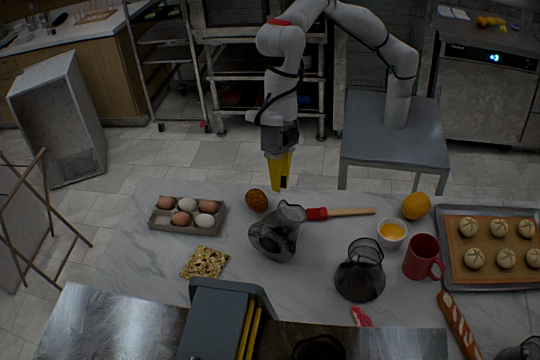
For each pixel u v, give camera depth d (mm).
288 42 745
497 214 1017
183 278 967
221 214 1104
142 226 1108
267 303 715
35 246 2148
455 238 973
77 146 2444
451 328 780
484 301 824
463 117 2327
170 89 3477
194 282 704
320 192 1155
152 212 1112
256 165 2604
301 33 752
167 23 2691
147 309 775
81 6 2920
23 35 2648
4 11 2999
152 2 2867
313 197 1142
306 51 2454
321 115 2594
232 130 2916
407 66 1190
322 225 1063
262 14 2097
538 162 2403
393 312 846
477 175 2366
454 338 768
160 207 1121
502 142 2381
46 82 2067
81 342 712
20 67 2719
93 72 2676
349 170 2500
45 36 2626
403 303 860
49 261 2105
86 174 2613
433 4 1824
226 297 676
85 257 2122
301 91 2747
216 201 1128
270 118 781
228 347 603
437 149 1286
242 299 671
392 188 2351
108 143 2951
